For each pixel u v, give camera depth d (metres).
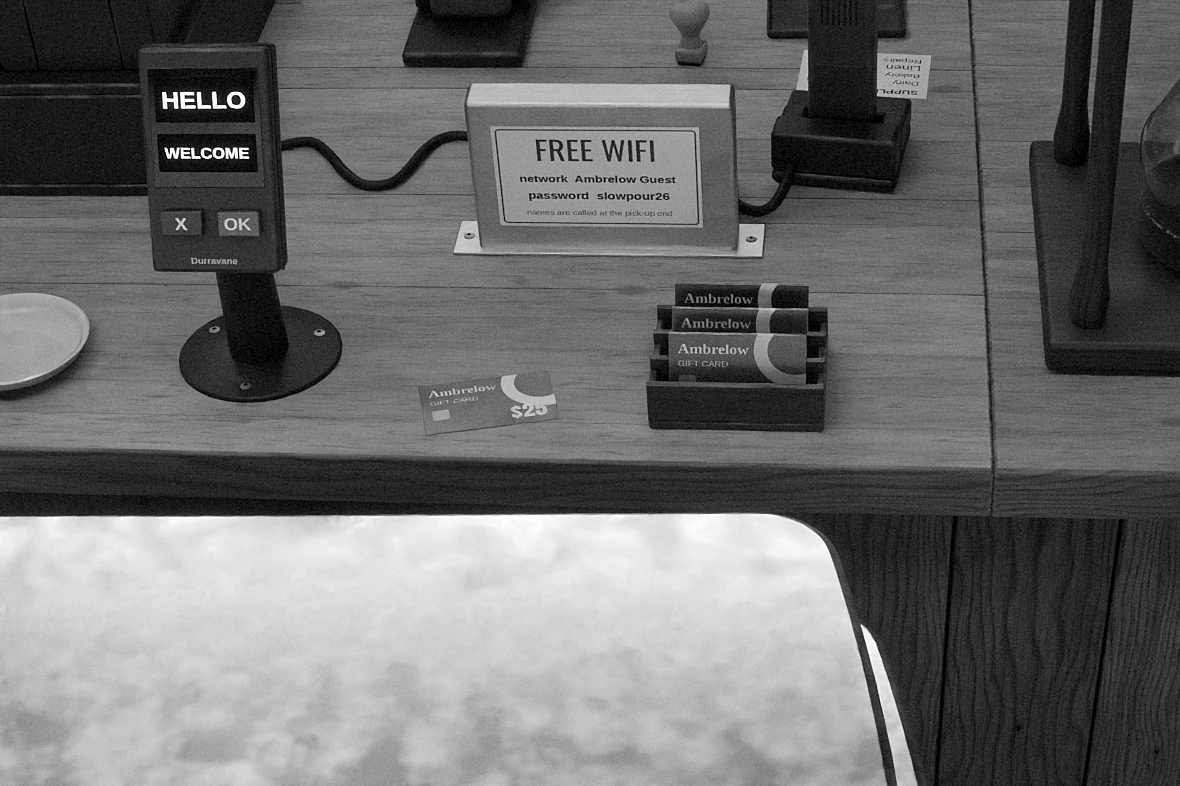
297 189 1.768
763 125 1.802
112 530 1.392
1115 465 1.463
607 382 1.559
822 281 1.636
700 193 1.634
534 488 1.516
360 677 1.283
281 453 1.520
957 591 1.570
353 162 1.793
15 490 1.566
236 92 1.445
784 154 1.712
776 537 1.354
